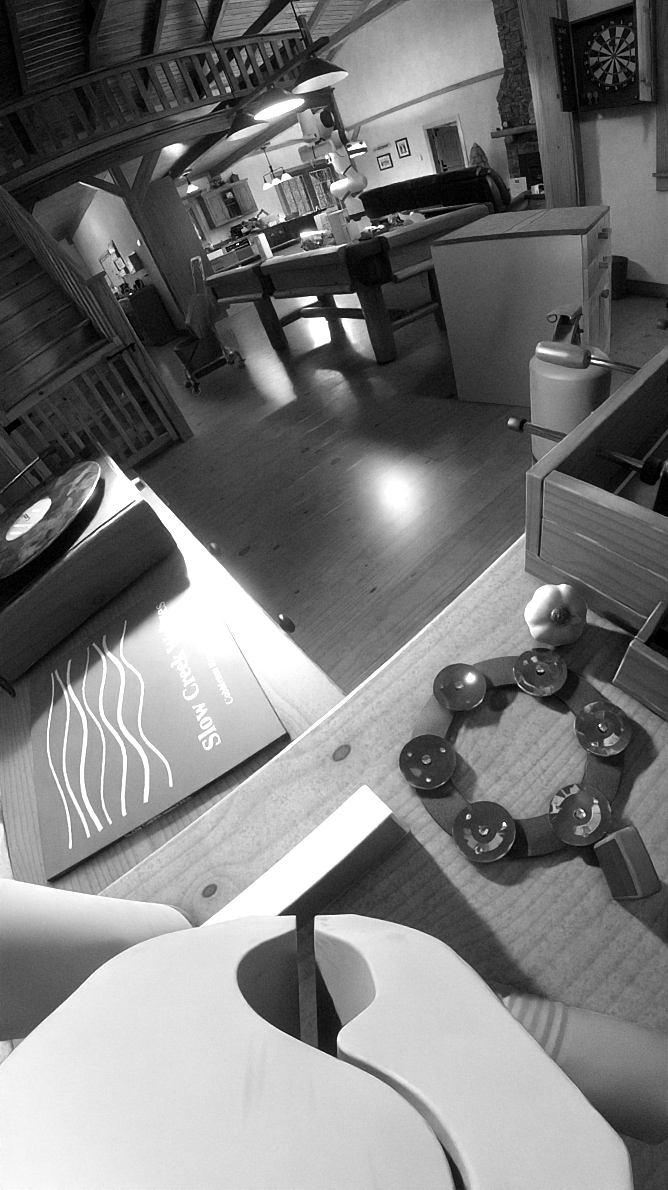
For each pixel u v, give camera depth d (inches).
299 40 138.66
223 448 96.75
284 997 2.96
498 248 51.93
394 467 70.73
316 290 86.22
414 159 290.71
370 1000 2.23
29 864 15.04
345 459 76.89
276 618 57.34
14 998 4.56
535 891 8.63
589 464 12.35
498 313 60.53
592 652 12.01
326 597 56.92
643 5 37.84
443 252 57.09
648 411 13.75
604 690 11.16
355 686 47.20
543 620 12.04
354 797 9.11
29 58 130.95
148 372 93.23
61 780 17.17
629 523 9.28
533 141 204.44
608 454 11.92
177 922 9.38
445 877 9.56
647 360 70.86
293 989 3.12
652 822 8.56
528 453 62.87
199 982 2.08
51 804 16.46
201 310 117.29
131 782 16.11
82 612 23.51
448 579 52.45
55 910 6.40
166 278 185.13
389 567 56.79
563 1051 5.12
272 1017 2.72
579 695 11.23
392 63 224.27
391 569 56.45
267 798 12.45
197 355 124.58
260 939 2.97
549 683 11.67
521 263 51.86
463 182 150.27
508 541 53.15
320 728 13.47
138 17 139.79
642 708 10.42
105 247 216.08
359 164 332.35
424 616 50.17
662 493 10.92
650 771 9.33
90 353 108.35
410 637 48.97
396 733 12.57
